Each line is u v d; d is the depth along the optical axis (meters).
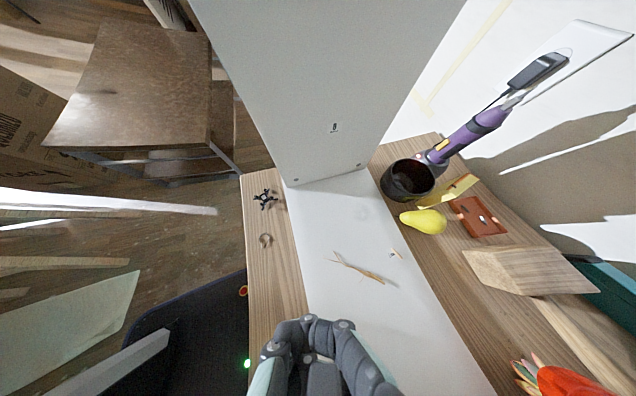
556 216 0.374
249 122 1.547
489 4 0.402
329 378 0.064
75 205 1.134
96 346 0.863
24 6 1.885
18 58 1.621
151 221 1.099
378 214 0.370
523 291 0.284
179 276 0.967
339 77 0.173
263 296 0.306
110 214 0.985
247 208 0.381
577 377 0.238
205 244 1.044
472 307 0.317
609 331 0.323
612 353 0.312
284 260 0.334
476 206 0.404
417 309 0.293
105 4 2.067
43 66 1.616
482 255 0.316
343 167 0.378
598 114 0.318
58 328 0.889
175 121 0.908
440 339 0.279
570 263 0.306
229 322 0.676
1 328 0.899
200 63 1.138
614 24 0.305
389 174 0.344
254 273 0.322
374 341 0.272
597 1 0.314
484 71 0.414
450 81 0.478
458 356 0.274
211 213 1.135
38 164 0.997
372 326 0.279
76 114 0.876
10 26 1.759
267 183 0.414
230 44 0.129
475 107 0.437
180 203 1.159
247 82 0.152
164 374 0.621
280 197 0.398
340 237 0.342
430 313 0.292
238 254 1.023
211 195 1.195
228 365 0.630
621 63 0.303
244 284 0.733
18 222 0.863
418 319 0.288
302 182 0.387
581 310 0.331
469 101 0.445
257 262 0.330
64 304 0.922
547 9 0.345
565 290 0.290
